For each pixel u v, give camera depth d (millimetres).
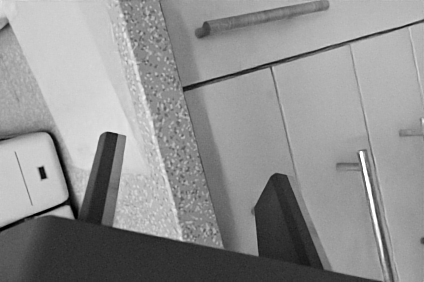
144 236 111
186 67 454
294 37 545
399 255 657
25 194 521
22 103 609
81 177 528
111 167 148
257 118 506
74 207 573
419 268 687
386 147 647
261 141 509
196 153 408
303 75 552
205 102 466
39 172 530
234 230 483
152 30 386
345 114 596
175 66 398
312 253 143
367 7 631
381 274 631
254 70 516
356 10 617
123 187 454
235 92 489
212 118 470
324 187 568
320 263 140
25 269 94
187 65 454
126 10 372
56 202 543
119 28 376
